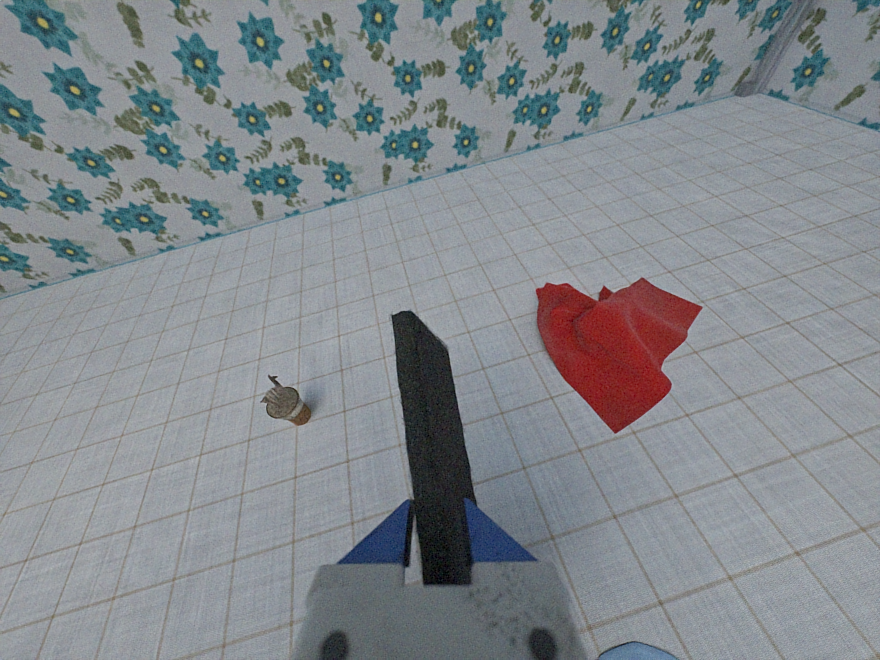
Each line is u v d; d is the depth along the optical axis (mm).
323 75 373
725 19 436
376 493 231
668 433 227
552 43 407
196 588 211
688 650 163
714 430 224
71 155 369
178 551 227
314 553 214
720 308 283
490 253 374
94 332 393
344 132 426
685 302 291
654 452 221
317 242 441
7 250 430
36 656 201
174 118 368
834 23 420
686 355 261
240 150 411
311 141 424
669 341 261
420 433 124
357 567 96
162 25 310
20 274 459
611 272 328
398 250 403
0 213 395
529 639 65
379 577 93
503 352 289
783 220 337
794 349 251
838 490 193
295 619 194
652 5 402
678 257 327
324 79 376
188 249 481
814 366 240
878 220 318
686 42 447
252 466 258
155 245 478
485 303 328
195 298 405
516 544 107
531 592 76
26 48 298
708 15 427
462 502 132
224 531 231
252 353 333
